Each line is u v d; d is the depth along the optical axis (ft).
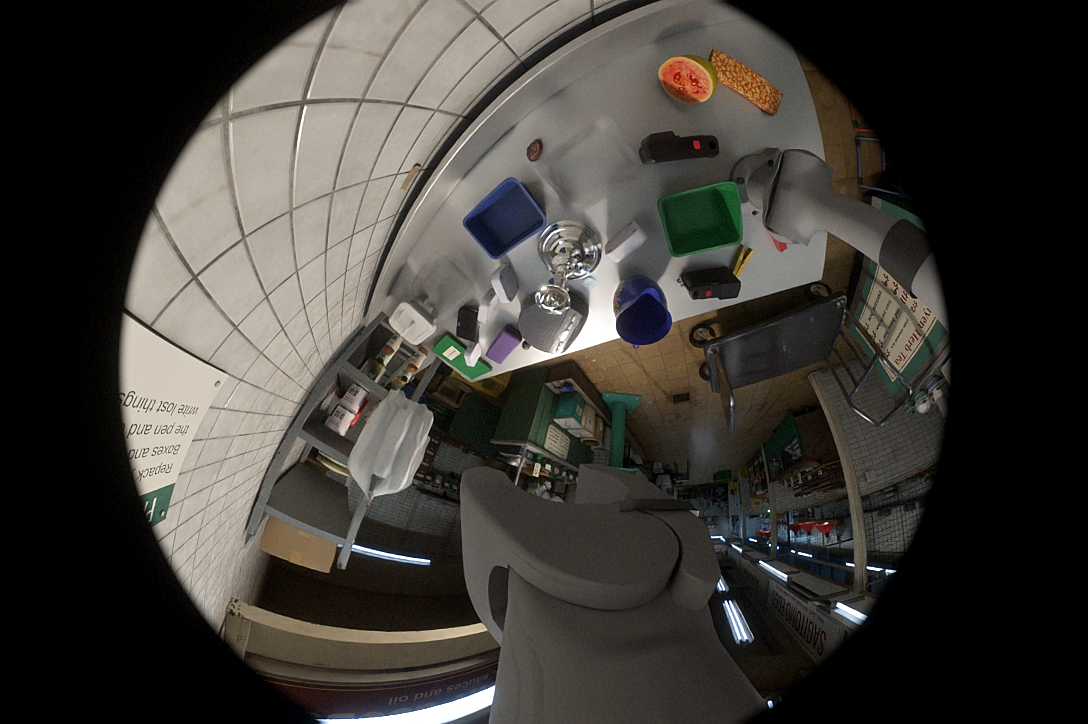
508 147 0.686
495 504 0.214
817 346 1.987
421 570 5.898
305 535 0.992
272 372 0.601
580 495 0.422
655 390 6.345
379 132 0.265
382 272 1.192
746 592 4.438
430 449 7.632
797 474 3.988
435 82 0.201
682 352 4.742
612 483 0.320
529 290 1.434
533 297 1.360
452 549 7.439
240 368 0.329
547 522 0.184
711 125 0.326
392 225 0.890
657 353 5.054
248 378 0.400
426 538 6.777
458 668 0.965
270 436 0.816
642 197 0.751
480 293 1.557
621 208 0.834
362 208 0.534
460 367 2.518
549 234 1.021
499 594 0.176
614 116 0.465
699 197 0.630
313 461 2.546
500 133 0.595
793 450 4.384
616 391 6.970
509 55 0.191
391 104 0.196
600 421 7.117
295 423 1.254
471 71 0.214
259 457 0.681
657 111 0.381
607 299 1.325
